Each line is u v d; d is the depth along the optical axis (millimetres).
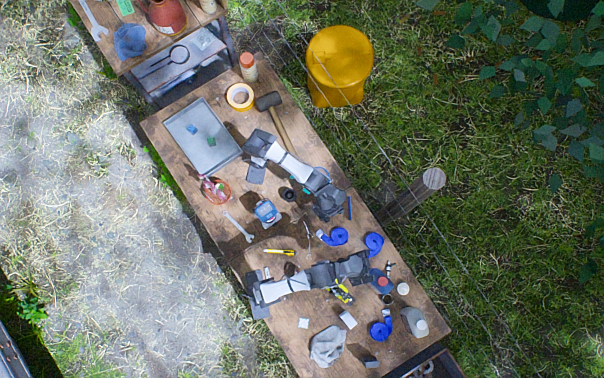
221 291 3154
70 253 3199
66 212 3235
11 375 2524
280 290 1817
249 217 2360
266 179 2383
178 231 3209
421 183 1922
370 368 2260
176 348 3110
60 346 3121
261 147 2005
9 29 3411
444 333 2276
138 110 3302
